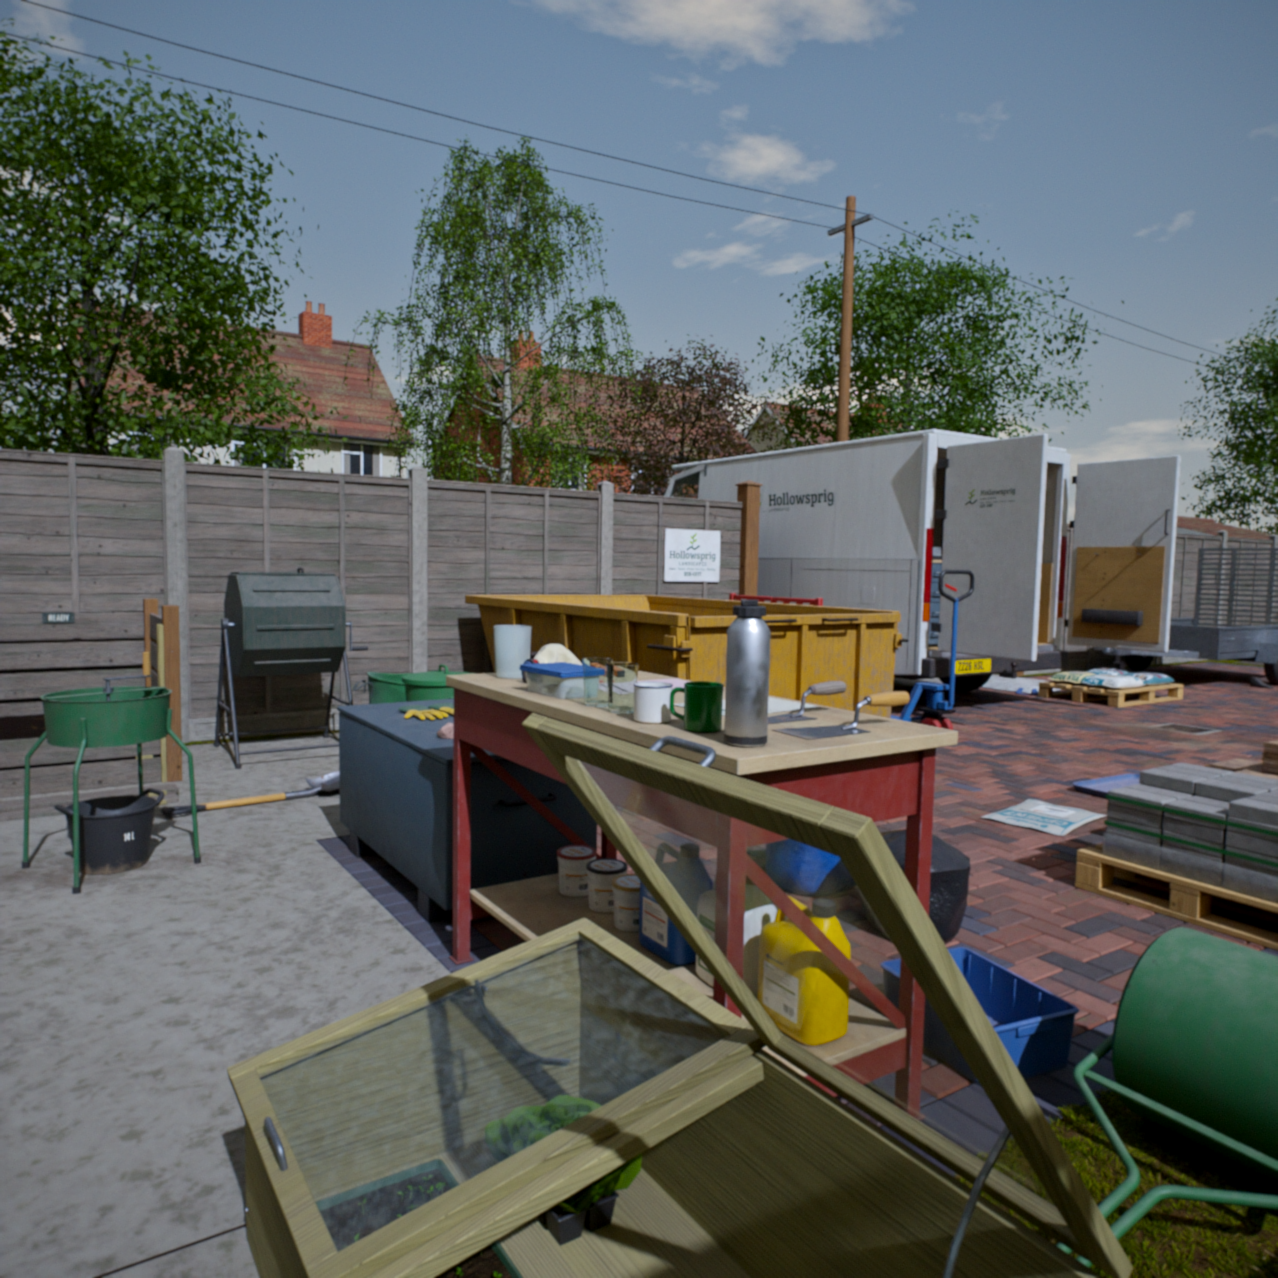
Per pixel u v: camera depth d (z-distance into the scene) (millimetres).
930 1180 1194
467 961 2774
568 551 7483
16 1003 2465
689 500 8088
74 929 2961
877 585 7855
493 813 3003
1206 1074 1788
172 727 4915
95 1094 2055
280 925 3026
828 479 8365
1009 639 6853
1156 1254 1633
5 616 5271
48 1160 1828
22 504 5437
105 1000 2491
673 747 1783
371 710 3805
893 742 1842
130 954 2783
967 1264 1150
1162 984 1908
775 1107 1443
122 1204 1708
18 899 3209
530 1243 1568
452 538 6926
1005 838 4189
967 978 2565
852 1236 1313
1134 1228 1680
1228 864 3122
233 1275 1544
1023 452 6712
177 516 5855
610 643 5243
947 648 7341
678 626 4598
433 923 3069
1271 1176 1748
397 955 2813
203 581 6007
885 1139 1262
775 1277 1455
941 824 4414
